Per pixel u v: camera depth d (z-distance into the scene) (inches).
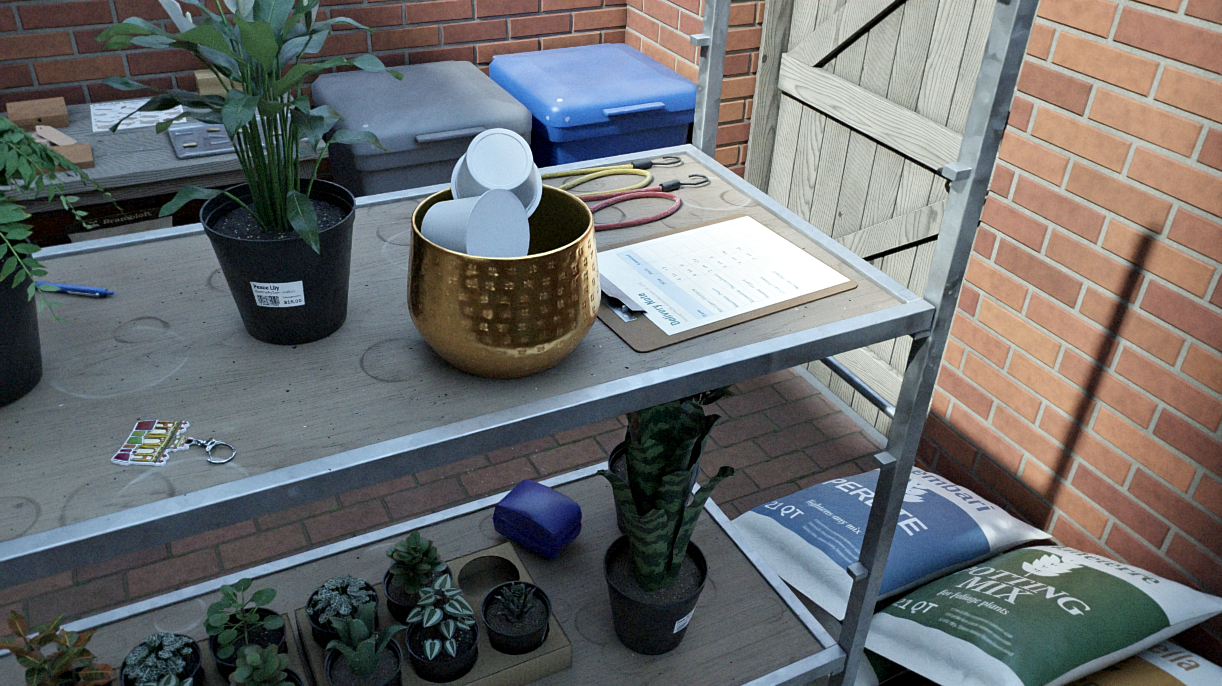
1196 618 64.00
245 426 36.11
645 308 43.98
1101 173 69.04
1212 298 63.79
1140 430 70.90
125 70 101.22
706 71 57.58
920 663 63.86
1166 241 65.92
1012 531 76.01
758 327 43.24
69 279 44.54
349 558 62.97
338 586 54.41
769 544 76.53
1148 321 68.26
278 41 36.46
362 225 50.16
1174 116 63.39
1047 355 76.61
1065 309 74.36
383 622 56.27
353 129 94.31
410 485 103.13
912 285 100.41
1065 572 67.66
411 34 112.68
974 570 70.47
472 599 57.94
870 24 97.53
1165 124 64.05
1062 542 79.49
